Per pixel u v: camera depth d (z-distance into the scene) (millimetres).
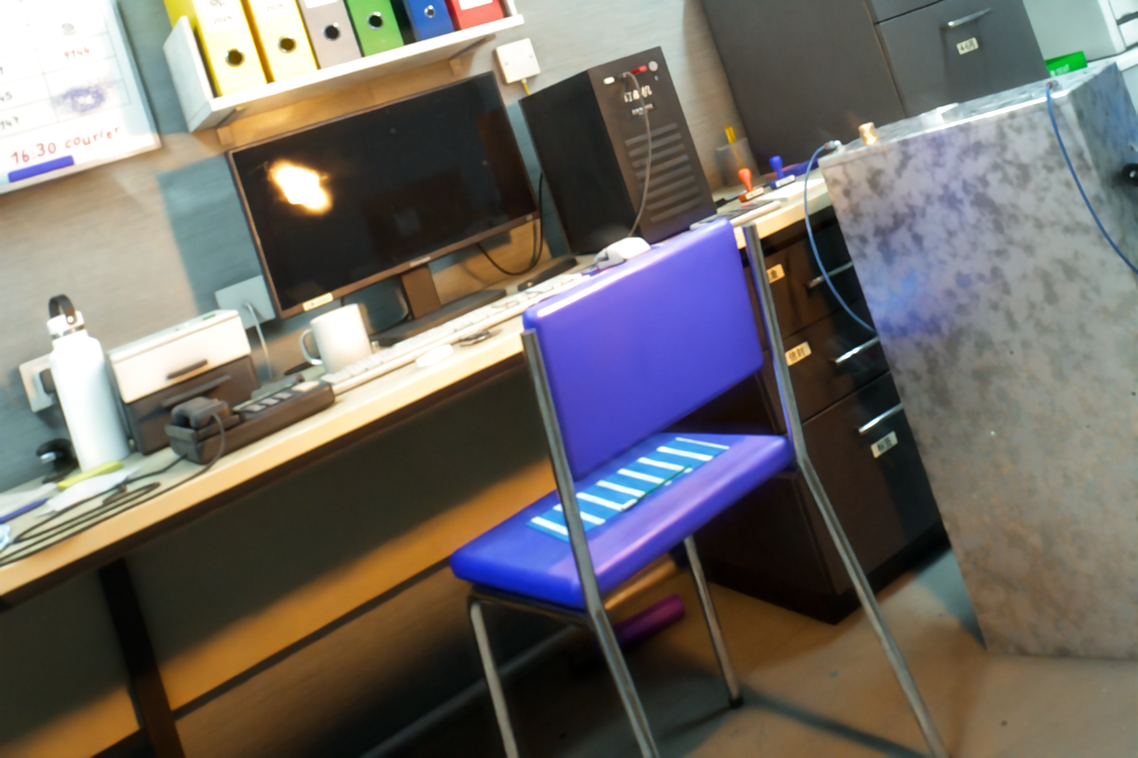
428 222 2227
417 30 2268
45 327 2046
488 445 2343
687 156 2252
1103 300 1632
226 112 2100
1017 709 1667
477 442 2332
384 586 2177
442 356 1732
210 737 2036
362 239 2149
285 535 2108
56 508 1578
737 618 2241
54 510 1585
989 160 1700
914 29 2484
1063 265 1658
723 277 1609
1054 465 1715
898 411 2148
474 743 2116
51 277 2068
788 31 2686
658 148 2223
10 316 2022
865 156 1821
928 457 1840
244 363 1876
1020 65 2636
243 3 2128
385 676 2208
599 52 2775
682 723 1939
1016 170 1678
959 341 1775
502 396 2381
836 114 2619
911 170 1778
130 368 1793
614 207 2235
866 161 1822
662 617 2291
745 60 2853
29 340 2028
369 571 2169
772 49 2753
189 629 1995
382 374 1761
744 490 1607
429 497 2258
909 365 1834
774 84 2781
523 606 1527
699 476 1632
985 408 1767
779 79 2760
